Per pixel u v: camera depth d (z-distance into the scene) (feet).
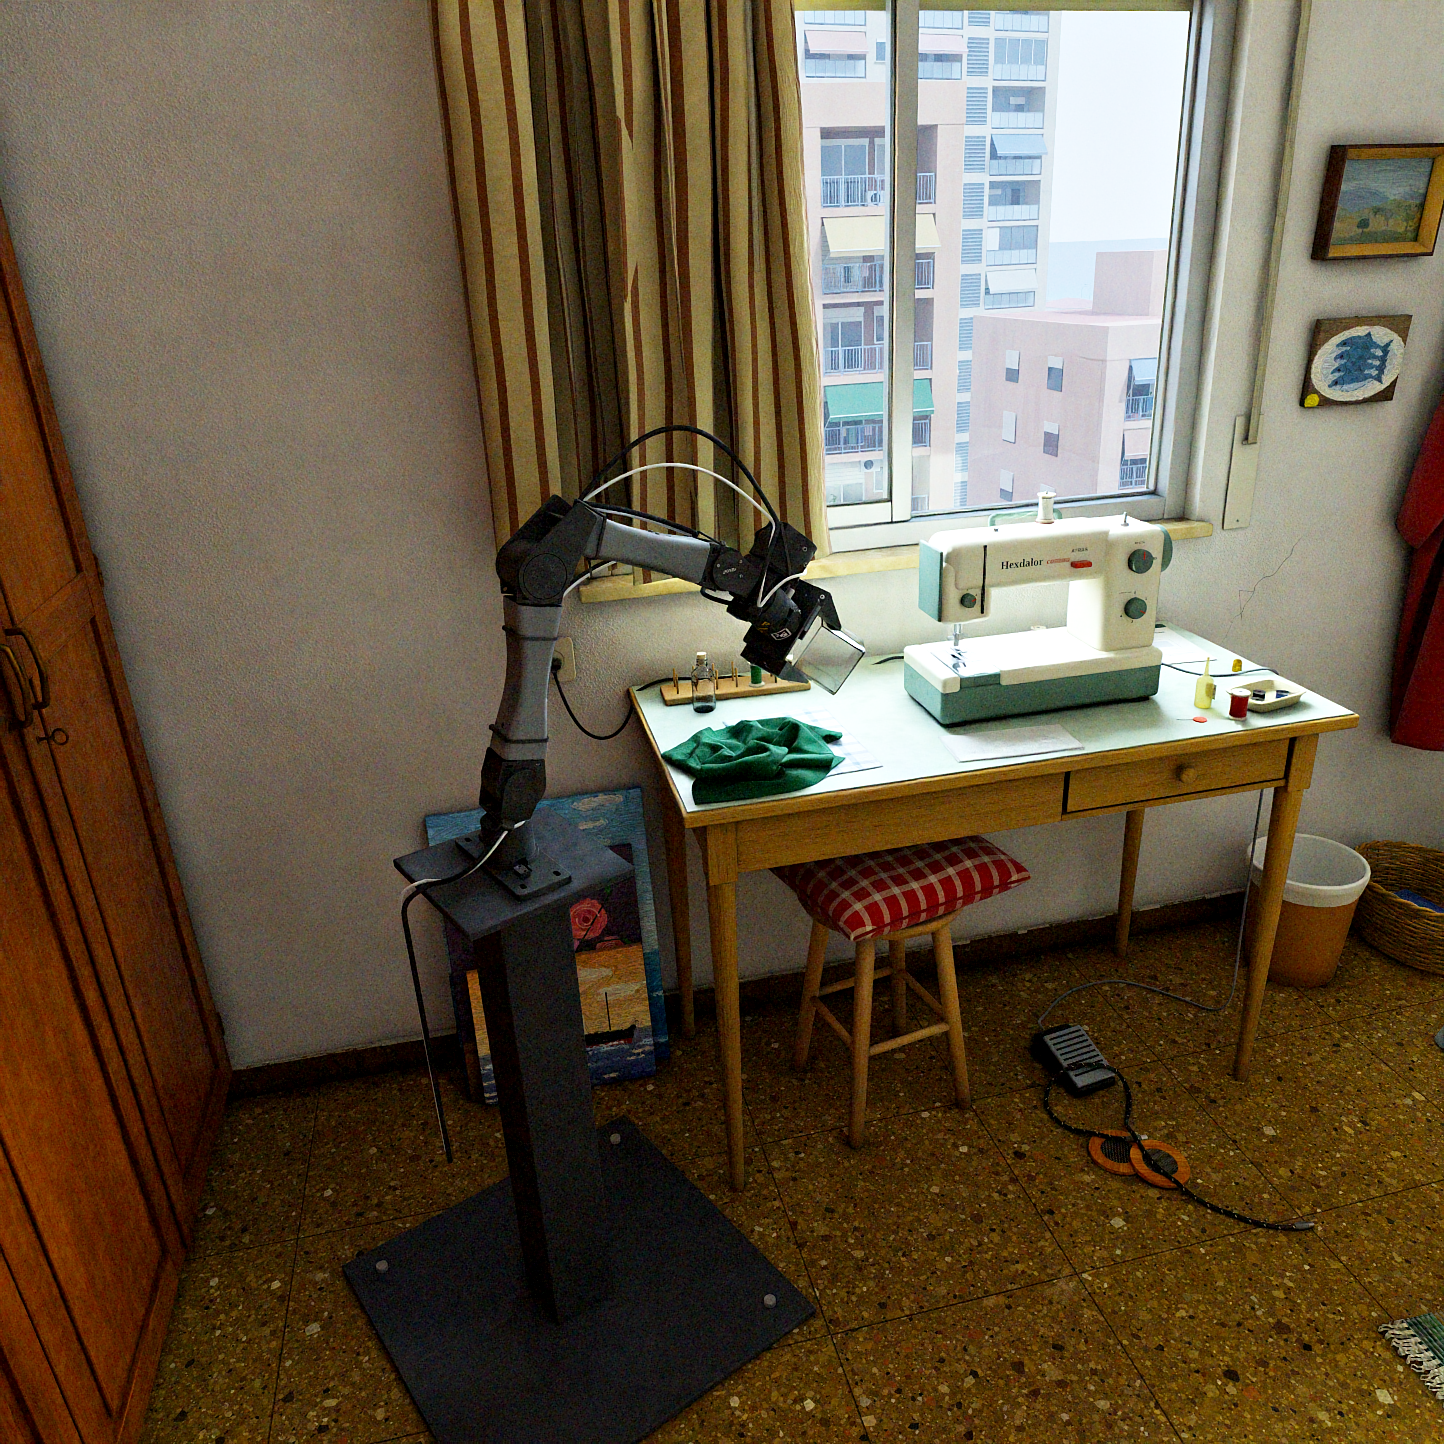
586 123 5.339
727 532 6.338
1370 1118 6.490
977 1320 5.396
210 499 5.790
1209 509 7.159
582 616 6.479
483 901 4.409
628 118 5.062
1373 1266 5.555
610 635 6.560
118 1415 4.625
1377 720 8.132
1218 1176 6.150
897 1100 6.833
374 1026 7.171
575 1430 4.932
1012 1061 7.109
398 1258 5.847
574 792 6.881
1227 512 7.175
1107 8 6.320
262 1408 5.129
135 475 5.666
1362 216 6.605
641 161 5.200
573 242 5.546
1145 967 7.955
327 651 6.219
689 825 5.106
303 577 6.042
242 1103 7.067
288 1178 6.458
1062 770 5.465
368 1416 5.074
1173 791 5.850
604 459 5.915
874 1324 5.404
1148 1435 4.824
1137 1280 5.558
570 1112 5.071
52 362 5.395
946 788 5.350
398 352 5.736
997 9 6.194
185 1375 5.301
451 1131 6.760
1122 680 5.960
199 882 6.546
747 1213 6.077
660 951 7.453
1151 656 5.945
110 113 5.079
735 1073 5.886
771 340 5.722
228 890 6.605
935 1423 4.926
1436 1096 6.624
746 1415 5.004
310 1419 5.071
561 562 4.241
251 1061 7.062
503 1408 5.043
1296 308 6.779
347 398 5.761
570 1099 5.048
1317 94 6.318
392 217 5.501
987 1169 6.285
